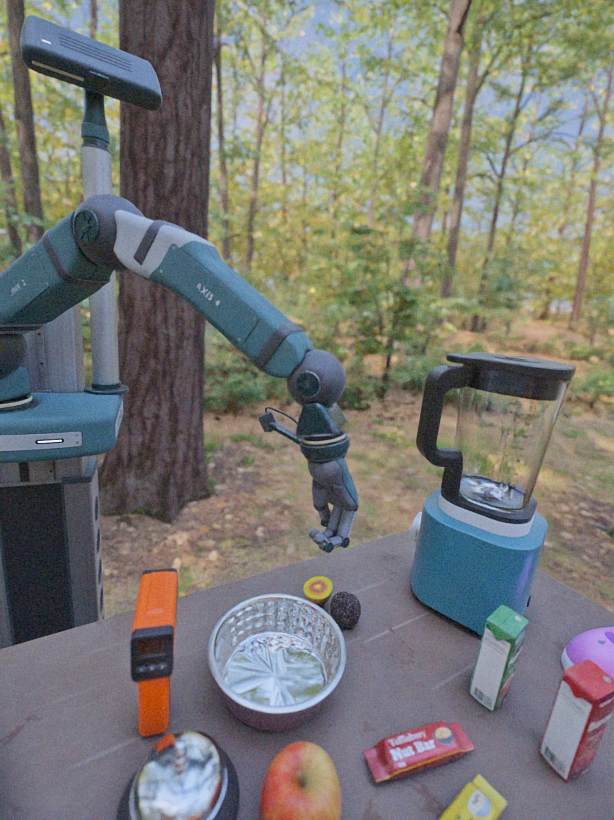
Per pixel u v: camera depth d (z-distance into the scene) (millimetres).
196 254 480
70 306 627
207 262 480
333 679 449
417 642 583
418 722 468
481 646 487
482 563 572
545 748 437
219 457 3376
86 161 732
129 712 451
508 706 497
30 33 615
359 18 19444
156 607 425
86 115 716
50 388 819
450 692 509
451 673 537
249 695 479
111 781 386
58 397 779
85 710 449
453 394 6146
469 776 417
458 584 600
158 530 2258
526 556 555
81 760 401
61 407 717
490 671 480
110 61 679
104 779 387
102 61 670
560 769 423
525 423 534
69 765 396
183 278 486
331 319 9194
